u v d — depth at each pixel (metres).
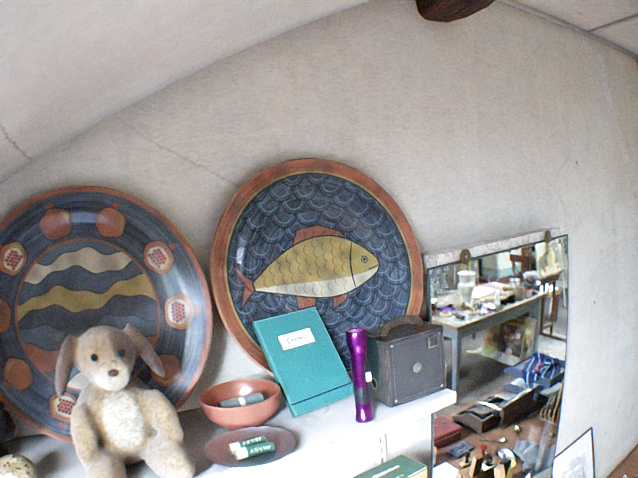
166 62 0.593
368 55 0.906
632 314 1.432
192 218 0.744
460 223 0.999
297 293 0.778
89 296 0.639
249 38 0.728
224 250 0.720
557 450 1.202
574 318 1.219
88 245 0.654
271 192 0.780
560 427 1.202
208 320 0.682
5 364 0.544
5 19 0.235
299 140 0.832
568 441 1.232
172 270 0.687
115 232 0.672
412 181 0.942
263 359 0.703
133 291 0.669
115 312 0.650
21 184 0.619
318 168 0.822
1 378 0.532
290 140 0.824
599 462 1.360
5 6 0.220
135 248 0.681
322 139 0.853
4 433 0.440
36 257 0.613
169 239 0.689
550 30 1.235
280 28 0.774
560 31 1.265
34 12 0.254
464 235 1.004
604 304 1.314
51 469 0.485
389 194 0.915
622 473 1.367
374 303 0.831
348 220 0.848
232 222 0.736
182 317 0.678
